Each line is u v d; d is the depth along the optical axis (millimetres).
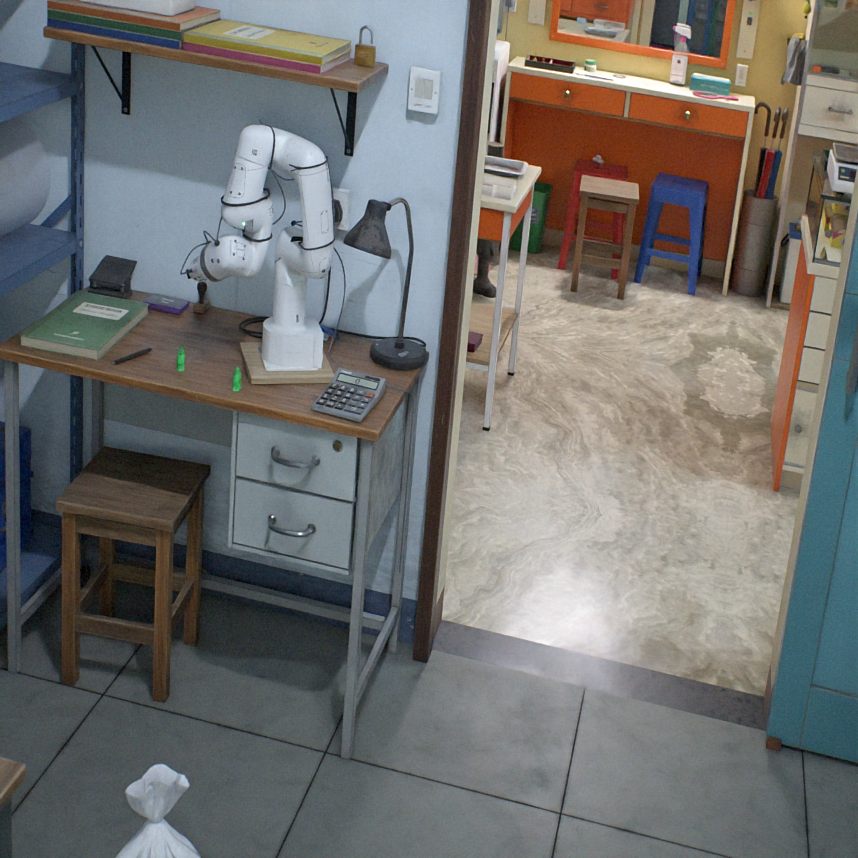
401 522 3476
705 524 4497
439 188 3277
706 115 6576
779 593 4142
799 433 4727
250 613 3675
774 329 6419
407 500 3456
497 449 4819
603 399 5365
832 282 4556
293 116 3305
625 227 6671
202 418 3544
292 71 2988
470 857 2929
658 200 6688
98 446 3605
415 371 3243
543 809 3101
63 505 3139
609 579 4087
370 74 3063
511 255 6957
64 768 3020
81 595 3311
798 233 6625
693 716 3504
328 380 3107
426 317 3374
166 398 3551
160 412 3566
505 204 4688
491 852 2951
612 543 4295
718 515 4569
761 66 6748
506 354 5676
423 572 3495
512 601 3902
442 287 3344
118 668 3378
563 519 4401
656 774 3269
